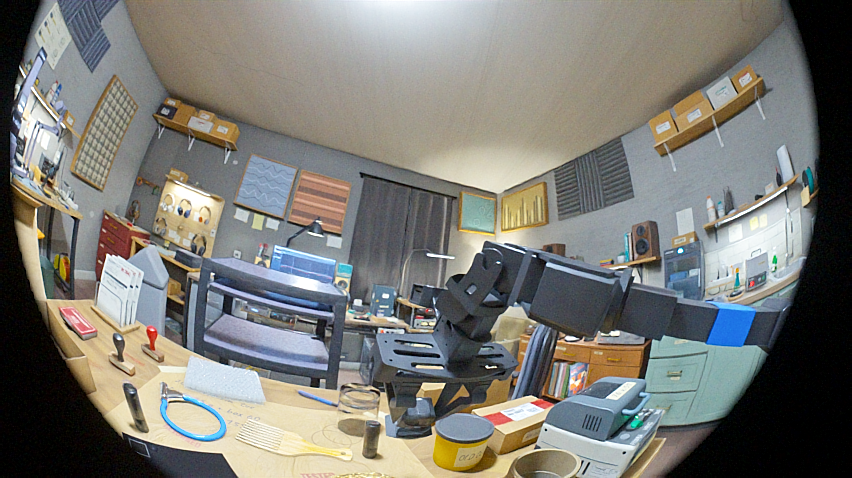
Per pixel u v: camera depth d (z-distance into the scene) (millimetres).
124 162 1405
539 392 607
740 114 644
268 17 1256
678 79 1081
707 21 589
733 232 603
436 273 2679
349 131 2451
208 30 1291
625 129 1754
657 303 74
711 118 868
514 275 159
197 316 616
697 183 1025
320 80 1799
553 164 2533
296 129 2533
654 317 71
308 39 1434
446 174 3112
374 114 2143
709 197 830
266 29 1344
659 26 840
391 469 155
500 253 174
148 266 883
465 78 1630
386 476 124
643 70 1164
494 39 1303
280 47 1496
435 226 2953
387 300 2134
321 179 2613
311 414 274
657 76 1152
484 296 164
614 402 134
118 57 973
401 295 2351
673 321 61
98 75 767
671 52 939
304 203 2439
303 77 1778
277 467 97
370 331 1754
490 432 198
